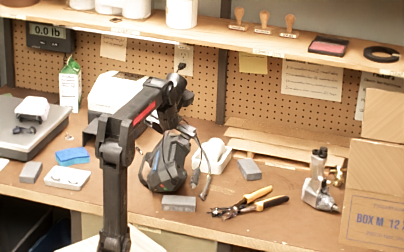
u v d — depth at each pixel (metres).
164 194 2.736
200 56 3.114
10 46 3.331
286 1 2.972
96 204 2.670
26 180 2.759
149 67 3.198
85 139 2.995
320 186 2.657
